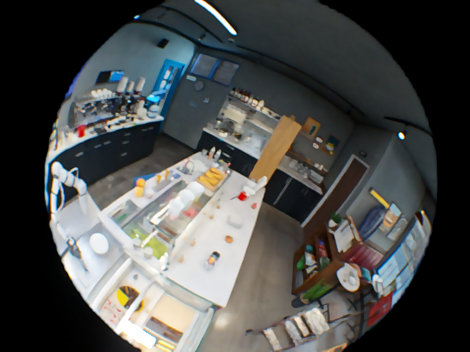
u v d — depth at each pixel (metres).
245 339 1.307
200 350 0.978
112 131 1.969
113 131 1.992
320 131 3.671
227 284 1.075
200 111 4.157
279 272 2.488
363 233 2.309
